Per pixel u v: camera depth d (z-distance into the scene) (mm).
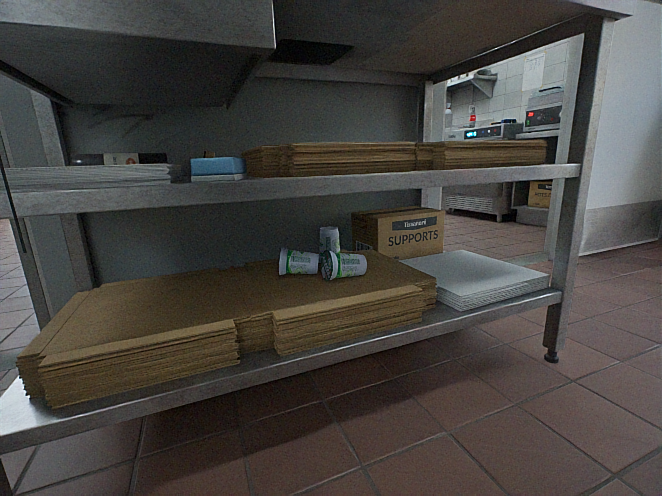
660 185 2043
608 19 725
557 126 2516
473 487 594
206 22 442
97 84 685
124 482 628
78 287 982
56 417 492
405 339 708
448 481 607
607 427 713
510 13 783
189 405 826
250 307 666
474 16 792
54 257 992
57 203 430
